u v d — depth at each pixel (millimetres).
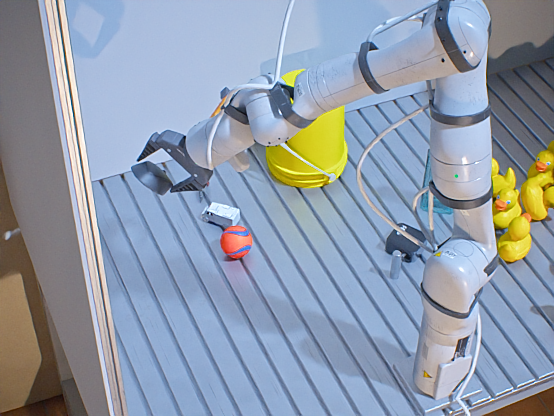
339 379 1869
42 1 947
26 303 2501
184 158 1704
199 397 1846
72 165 1092
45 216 1475
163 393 1836
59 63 1000
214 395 1835
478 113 1464
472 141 1476
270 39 2177
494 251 1633
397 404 1825
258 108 1530
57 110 1036
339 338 1947
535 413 2756
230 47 2147
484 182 1522
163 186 1751
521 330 1949
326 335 1937
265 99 1527
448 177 1511
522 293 2016
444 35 1351
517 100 2457
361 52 1439
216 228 2135
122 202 2187
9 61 1355
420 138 2350
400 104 2439
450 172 1504
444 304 1654
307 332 1942
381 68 1418
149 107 2163
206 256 2078
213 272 2047
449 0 1365
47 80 1032
